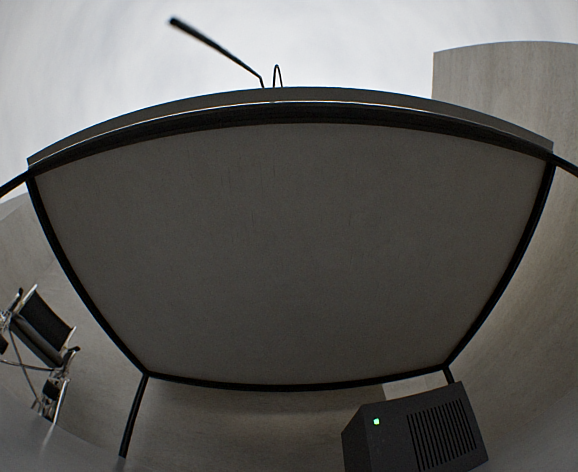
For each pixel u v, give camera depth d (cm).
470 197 54.9
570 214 68.1
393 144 48.0
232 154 48.7
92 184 49.4
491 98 118.4
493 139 43.1
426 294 75.1
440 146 47.7
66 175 46.7
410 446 30.0
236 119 42.4
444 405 35.8
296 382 109.2
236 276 67.6
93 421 79.9
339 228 59.6
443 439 29.3
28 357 95.2
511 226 60.4
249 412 108.0
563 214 73.7
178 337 86.4
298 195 54.5
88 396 93.5
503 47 85.4
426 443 29.6
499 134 41.5
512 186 52.4
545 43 48.1
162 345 91.1
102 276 68.1
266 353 91.5
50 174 45.5
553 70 52.9
